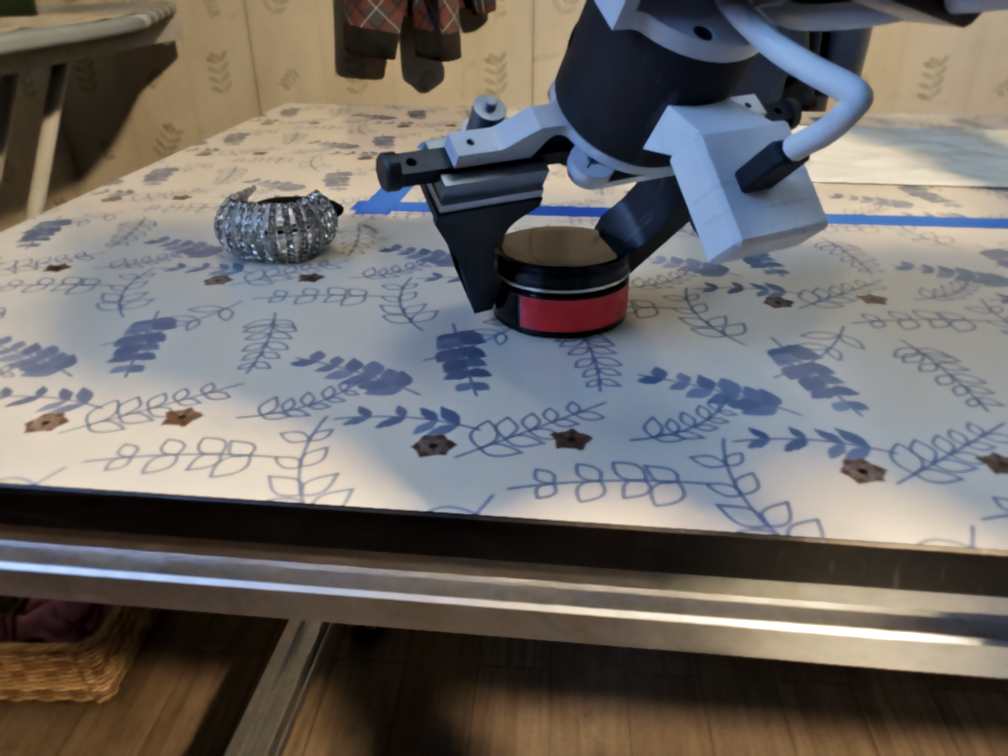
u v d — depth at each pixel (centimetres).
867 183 56.3
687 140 23.2
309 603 26.7
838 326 34.4
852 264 41.4
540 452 25.7
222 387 29.6
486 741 104.4
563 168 60.5
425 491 23.8
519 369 30.9
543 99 147.5
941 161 61.8
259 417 27.7
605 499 23.5
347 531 23.7
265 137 71.3
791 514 22.8
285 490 23.9
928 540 21.8
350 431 26.9
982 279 39.4
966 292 37.9
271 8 143.1
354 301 37.1
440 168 25.8
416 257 42.5
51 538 26.6
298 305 36.7
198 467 25.0
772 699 110.2
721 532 22.3
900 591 23.7
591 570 24.7
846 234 45.9
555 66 144.7
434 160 25.9
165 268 41.1
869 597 23.9
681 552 22.7
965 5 16.5
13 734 105.5
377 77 147.6
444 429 27.0
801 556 22.3
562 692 111.4
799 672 114.4
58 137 154.5
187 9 144.1
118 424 27.3
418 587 26.5
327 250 43.6
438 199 26.5
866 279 39.5
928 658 24.8
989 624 24.9
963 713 108.1
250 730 80.7
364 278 39.7
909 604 23.9
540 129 25.9
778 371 30.7
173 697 110.8
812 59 19.4
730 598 25.8
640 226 35.2
